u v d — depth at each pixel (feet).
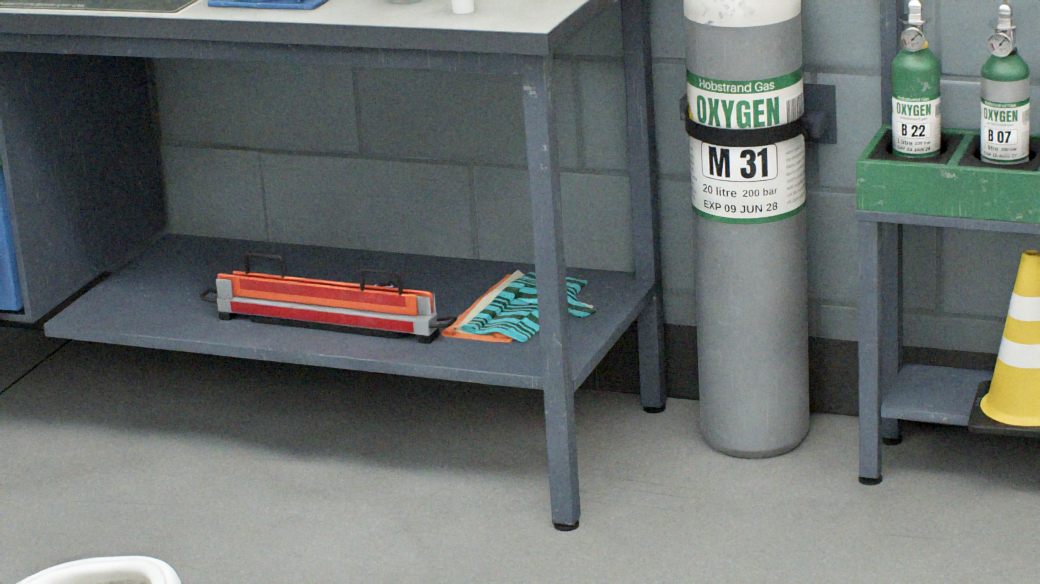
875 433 13.135
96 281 15.836
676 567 12.538
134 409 14.877
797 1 12.768
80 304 14.252
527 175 14.298
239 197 15.137
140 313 14.054
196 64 14.863
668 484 13.451
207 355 15.615
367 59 12.325
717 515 13.058
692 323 14.273
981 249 13.387
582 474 13.642
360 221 14.865
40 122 13.779
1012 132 12.363
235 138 14.971
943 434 13.802
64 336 13.962
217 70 14.823
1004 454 13.500
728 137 12.870
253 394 14.982
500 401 14.651
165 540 13.185
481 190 14.456
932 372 13.470
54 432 14.623
